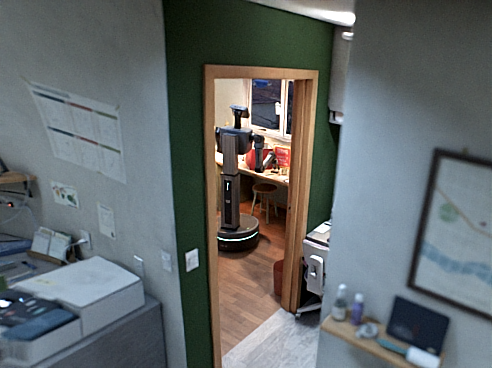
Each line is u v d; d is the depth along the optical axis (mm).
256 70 1934
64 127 1919
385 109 1100
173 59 1495
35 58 1811
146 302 1969
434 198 1097
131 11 1468
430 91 1026
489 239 1057
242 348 2699
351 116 1158
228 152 3564
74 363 1694
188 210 1794
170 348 2101
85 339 1723
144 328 1931
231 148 3547
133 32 1500
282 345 2789
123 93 1643
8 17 1765
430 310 1213
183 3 1464
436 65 999
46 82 1848
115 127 1741
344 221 1286
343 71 2562
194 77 1615
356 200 1239
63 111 1877
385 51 1051
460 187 1052
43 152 2066
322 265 2731
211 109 1736
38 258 2241
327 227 3099
